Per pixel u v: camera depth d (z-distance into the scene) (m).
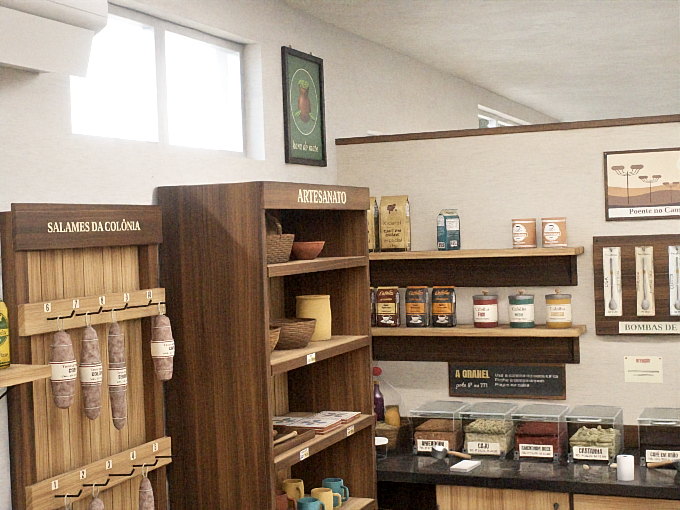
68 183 2.939
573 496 3.786
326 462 4.092
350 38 4.926
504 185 4.448
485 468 4.016
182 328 3.312
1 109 2.692
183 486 3.330
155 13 3.458
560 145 4.353
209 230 3.264
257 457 3.226
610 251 4.234
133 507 3.174
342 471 4.067
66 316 2.710
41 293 2.807
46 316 2.730
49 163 2.864
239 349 3.238
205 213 3.267
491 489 3.900
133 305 3.099
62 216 2.813
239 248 3.226
